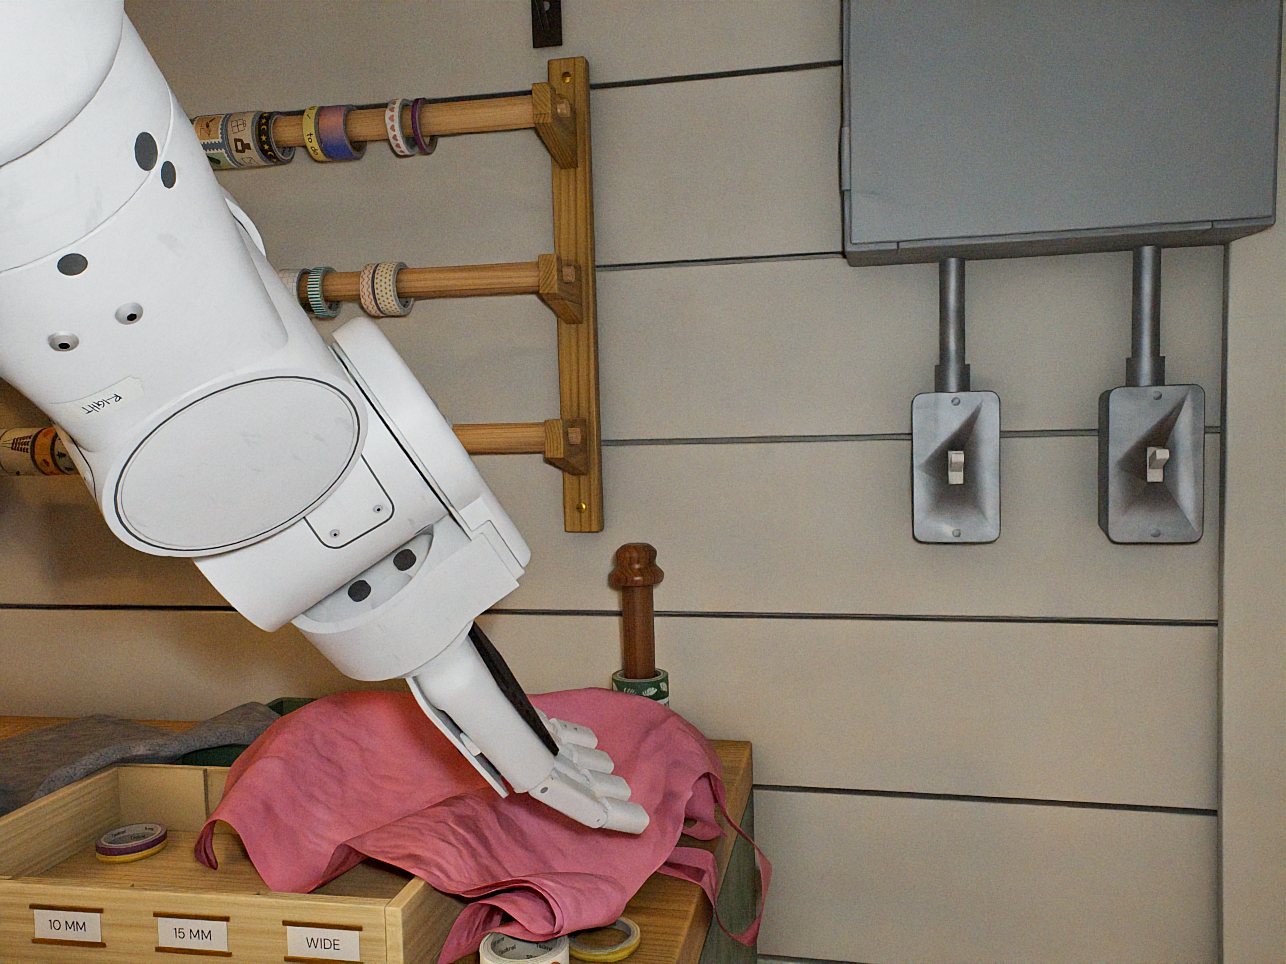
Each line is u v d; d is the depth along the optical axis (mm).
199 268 252
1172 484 727
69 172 212
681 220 829
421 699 426
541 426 793
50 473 884
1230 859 771
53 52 190
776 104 807
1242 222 666
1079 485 785
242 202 906
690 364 837
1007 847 817
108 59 203
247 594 360
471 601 419
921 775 826
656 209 833
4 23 180
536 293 859
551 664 882
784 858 854
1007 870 818
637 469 853
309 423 308
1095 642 791
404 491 370
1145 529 733
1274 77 649
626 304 844
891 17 692
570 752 553
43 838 636
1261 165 655
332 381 300
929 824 828
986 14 680
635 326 844
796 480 827
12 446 876
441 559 404
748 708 851
